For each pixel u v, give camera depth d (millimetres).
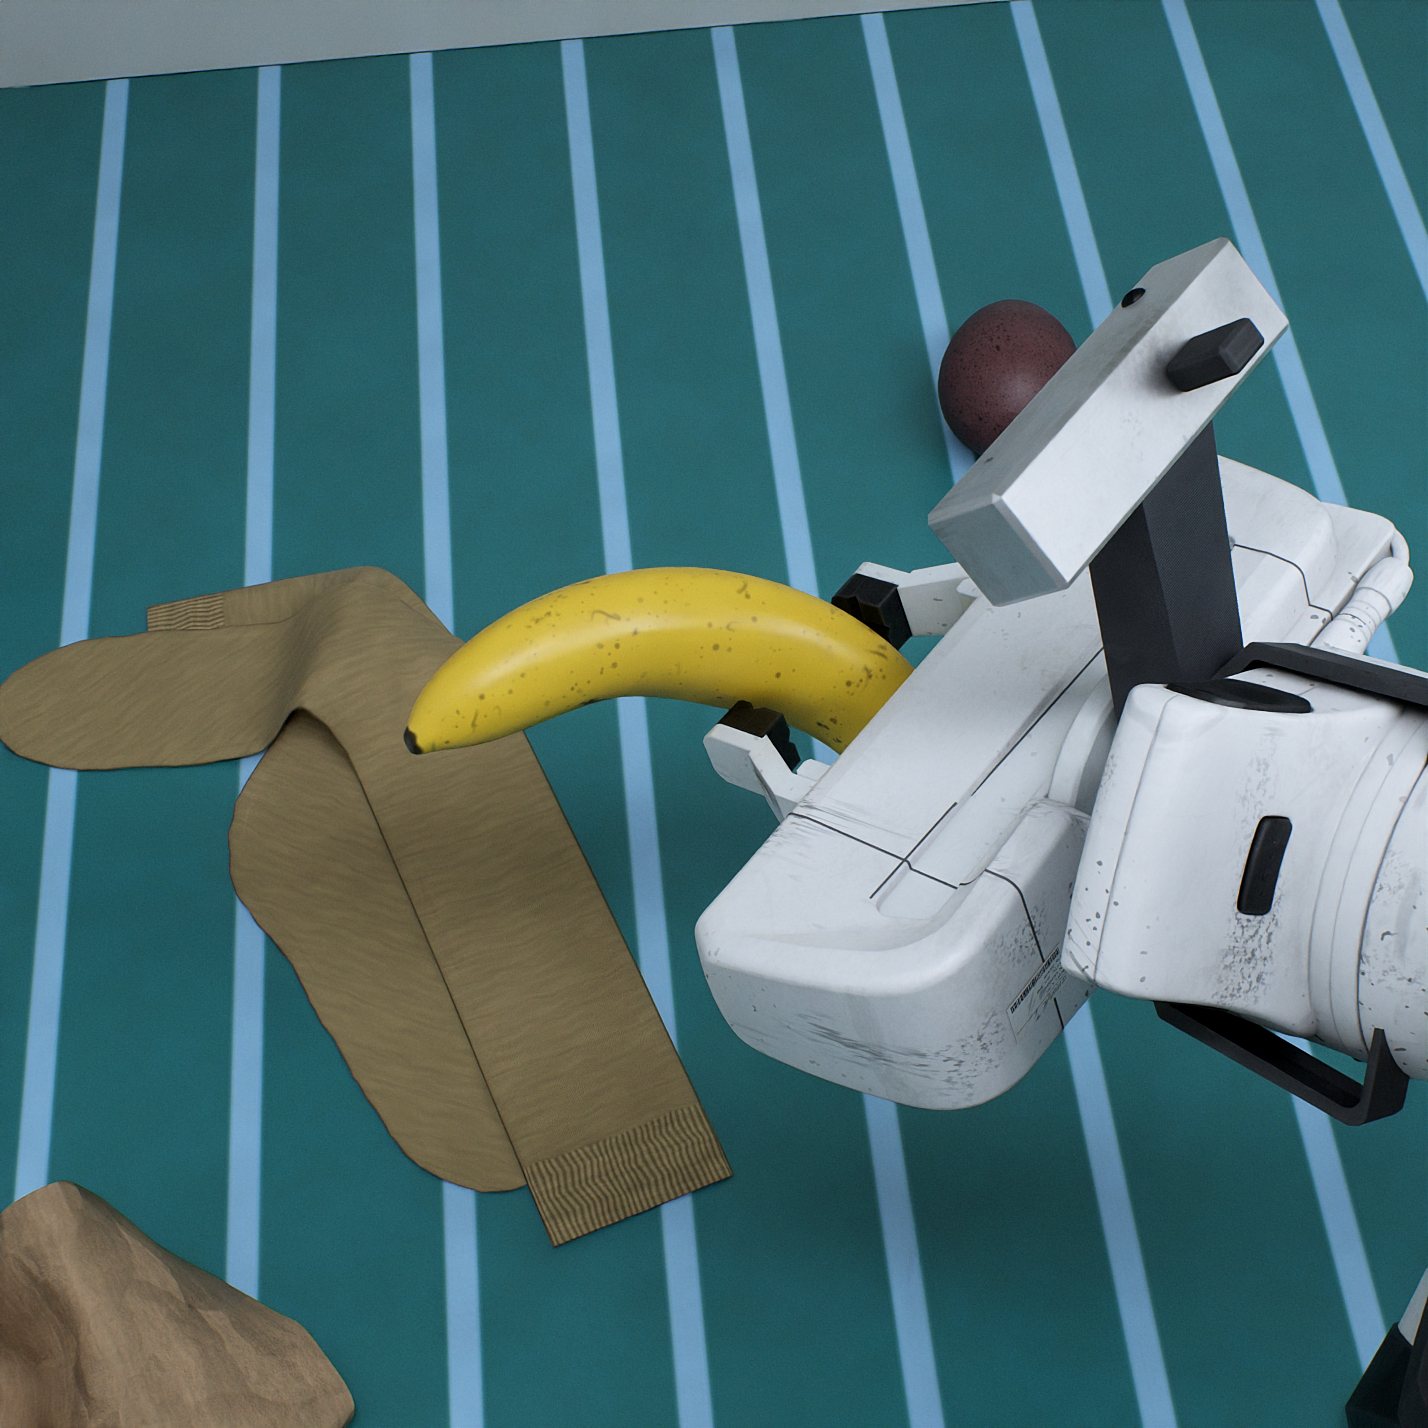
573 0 1213
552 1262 846
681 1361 823
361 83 1217
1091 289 1115
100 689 996
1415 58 1201
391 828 949
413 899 930
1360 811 538
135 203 1170
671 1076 884
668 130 1188
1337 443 1055
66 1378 787
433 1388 821
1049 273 1122
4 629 1019
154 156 1190
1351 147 1165
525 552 1034
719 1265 843
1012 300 1045
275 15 1204
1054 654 632
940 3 1234
